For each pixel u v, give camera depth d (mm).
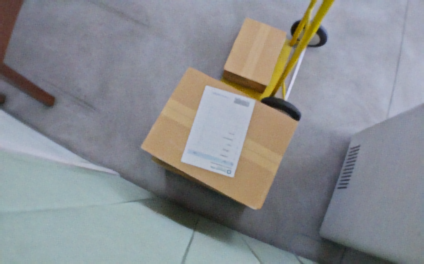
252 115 757
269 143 741
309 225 1260
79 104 1361
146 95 1380
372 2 1557
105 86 1385
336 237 1027
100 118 1348
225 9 1501
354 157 1189
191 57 1430
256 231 1250
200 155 728
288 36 1474
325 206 1281
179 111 754
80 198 478
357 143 1218
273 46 1318
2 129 777
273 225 1257
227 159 727
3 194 280
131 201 754
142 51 1432
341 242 986
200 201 1275
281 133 748
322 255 1228
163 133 740
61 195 427
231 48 1447
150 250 383
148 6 1497
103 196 611
